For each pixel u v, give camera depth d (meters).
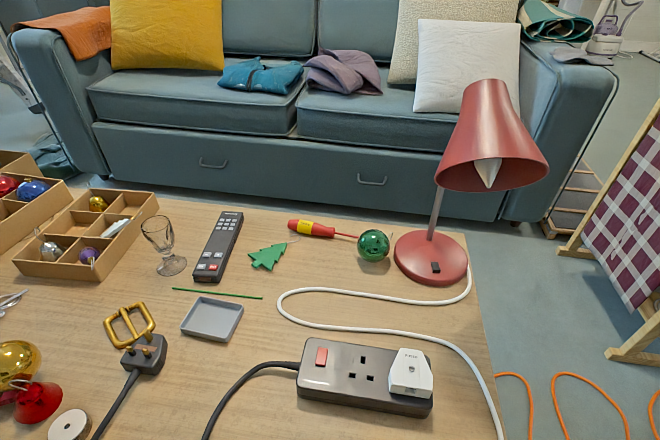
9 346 0.409
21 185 0.667
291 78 1.227
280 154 1.249
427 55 1.120
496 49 1.090
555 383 0.883
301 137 1.229
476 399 0.440
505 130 0.353
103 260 0.566
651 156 0.865
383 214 1.397
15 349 0.408
